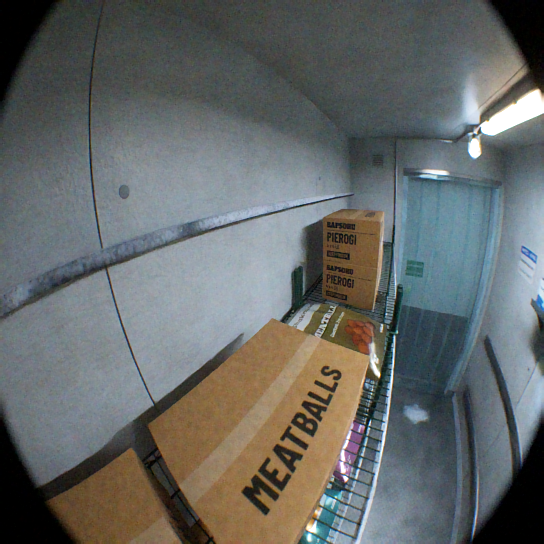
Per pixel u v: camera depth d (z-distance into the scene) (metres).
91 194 0.222
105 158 0.233
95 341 0.240
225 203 0.490
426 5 0.182
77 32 0.112
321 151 1.038
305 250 0.952
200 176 0.414
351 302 0.806
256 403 0.296
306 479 0.183
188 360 0.427
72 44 0.115
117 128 0.240
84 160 0.201
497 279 0.946
